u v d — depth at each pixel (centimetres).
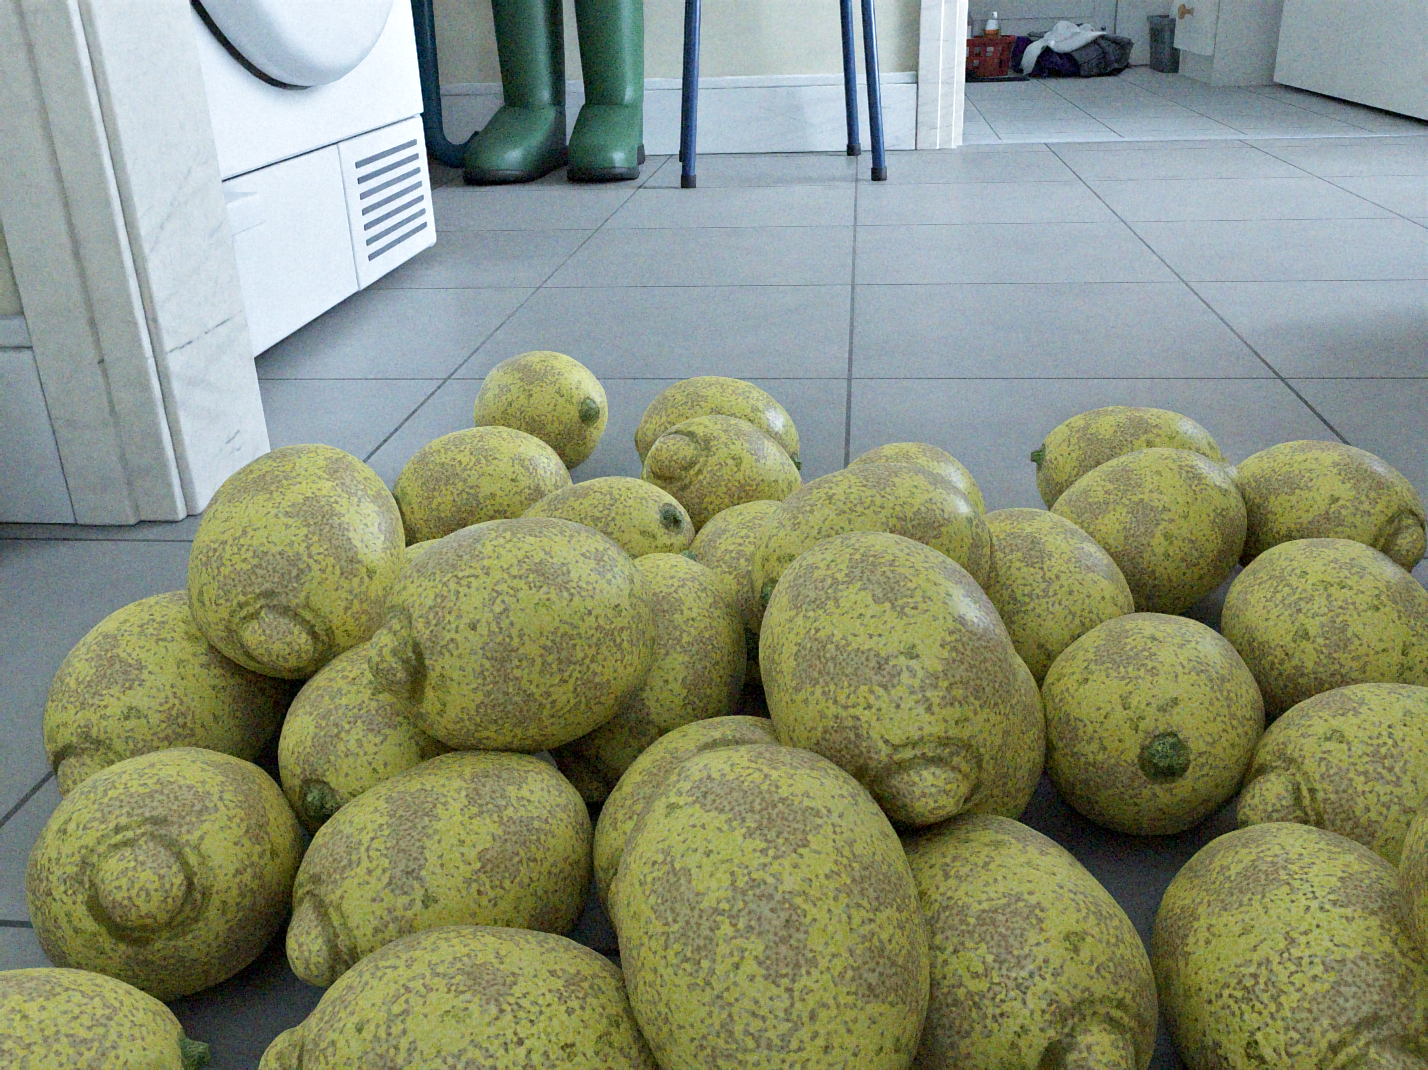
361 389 96.4
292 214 103.9
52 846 35.2
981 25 349.8
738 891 27.9
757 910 27.6
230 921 35.7
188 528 72.7
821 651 34.2
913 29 203.0
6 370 70.1
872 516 44.3
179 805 35.7
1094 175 178.7
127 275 67.8
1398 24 223.4
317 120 108.0
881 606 34.1
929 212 156.6
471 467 62.0
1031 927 30.6
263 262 98.9
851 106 201.6
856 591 34.8
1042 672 48.8
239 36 91.0
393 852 34.5
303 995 38.8
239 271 95.1
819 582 35.7
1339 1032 29.1
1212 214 149.3
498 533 39.2
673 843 29.2
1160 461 56.2
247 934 36.4
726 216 158.7
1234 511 55.3
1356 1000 29.2
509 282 128.4
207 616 43.2
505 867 35.2
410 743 40.7
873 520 44.3
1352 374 91.7
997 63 337.6
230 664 46.0
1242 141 205.6
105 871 34.3
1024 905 31.1
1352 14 242.4
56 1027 28.5
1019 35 349.8
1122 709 40.2
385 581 44.7
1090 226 145.1
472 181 193.1
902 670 33.1
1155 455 56.8
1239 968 30.9
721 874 28.2
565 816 37.5
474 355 104.0
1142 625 42.5
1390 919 30.3
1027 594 48.7
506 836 35.6
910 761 33.0
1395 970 29.4
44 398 70.6
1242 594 49.6
